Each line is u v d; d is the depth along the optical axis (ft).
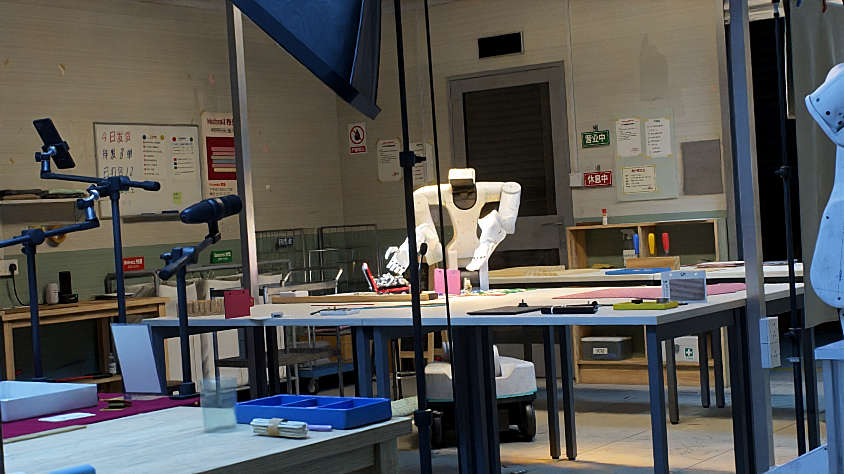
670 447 20.419
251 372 20.664
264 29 8.833
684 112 27.506
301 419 7.800
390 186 32.115
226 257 29.659
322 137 32.534
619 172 28.422
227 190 29.924
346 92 8.802
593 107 28.754
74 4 26.790
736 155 26.856
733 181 26.648
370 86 10.091
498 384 21.514
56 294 25.296
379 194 32.325
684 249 27.648
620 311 14.961
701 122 27.294
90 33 27.077
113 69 27.507
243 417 8.078
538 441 21.680
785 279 23.136
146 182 10.918
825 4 15.079
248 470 6.845
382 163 32.223
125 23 27.808
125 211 27.548
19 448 7.680
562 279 23.534
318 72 8.812
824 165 15.012
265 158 30.935
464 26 30.634
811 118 14.607
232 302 17.894
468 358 18.430
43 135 12.689
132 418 8.650
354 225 31.463
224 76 30.004
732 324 15.773
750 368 16.056
